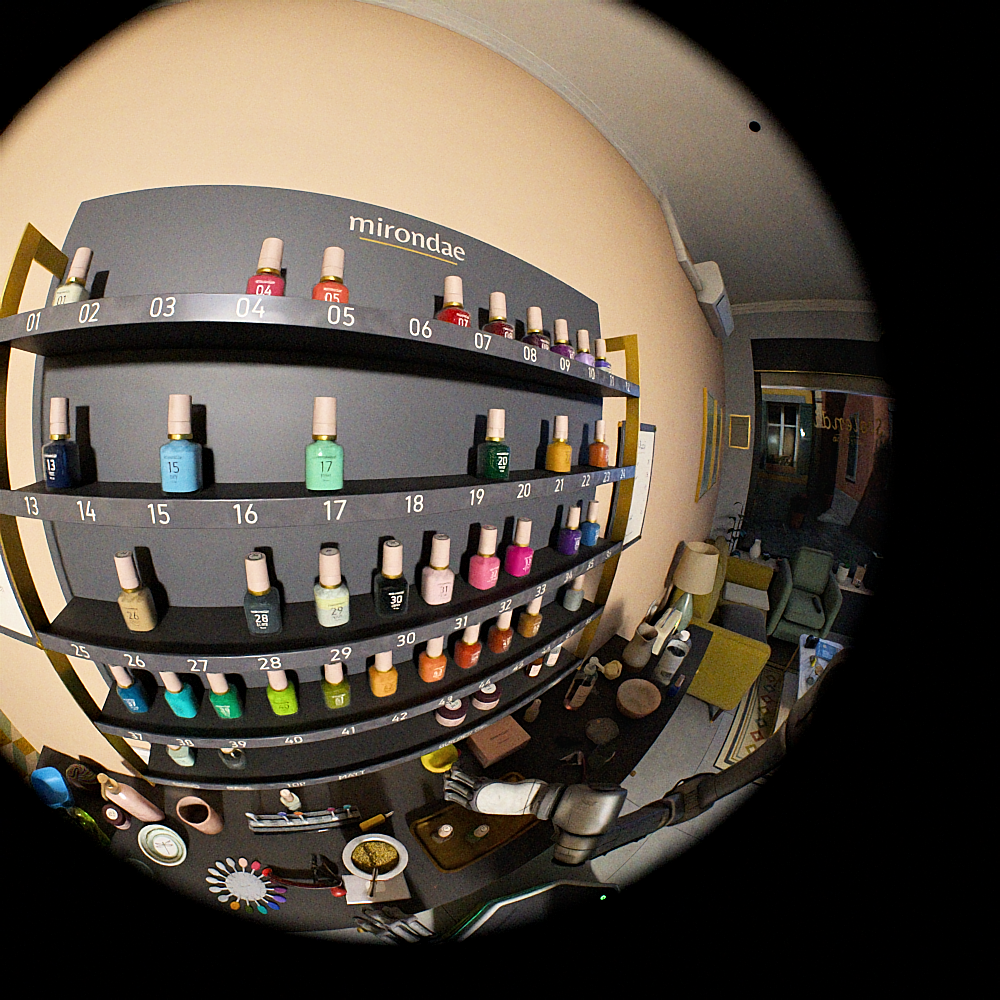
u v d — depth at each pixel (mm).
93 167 116
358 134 249
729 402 1647
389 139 266
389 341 210
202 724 170
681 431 767
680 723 566
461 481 284
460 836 177
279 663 178
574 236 424
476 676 289
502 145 343
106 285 162
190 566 219
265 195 211
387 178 273
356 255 257
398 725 310
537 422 372
